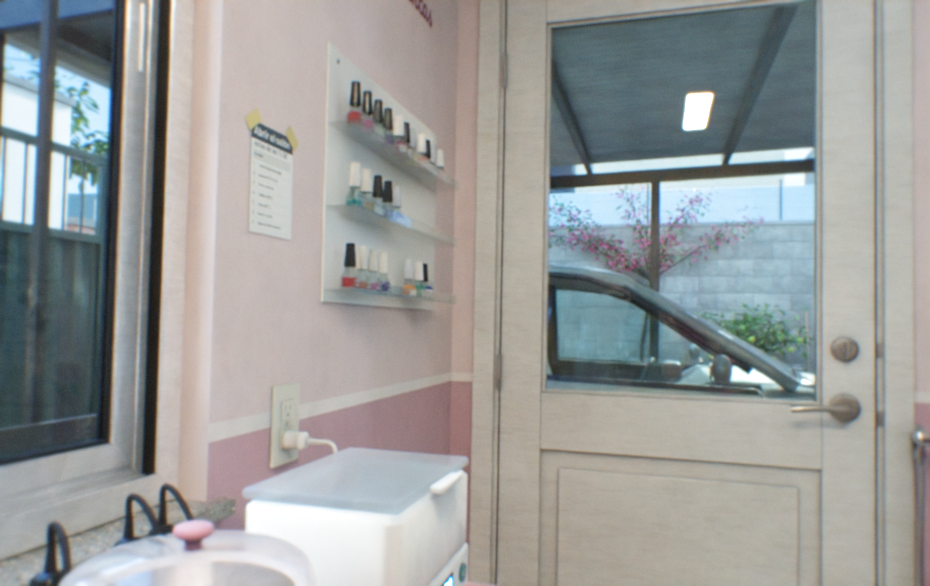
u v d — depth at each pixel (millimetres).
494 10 1757
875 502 1482
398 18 1386
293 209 994
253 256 896
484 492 1715
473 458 1726
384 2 1315
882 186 1490
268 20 925
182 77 818
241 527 877
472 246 1763
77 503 676
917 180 1473
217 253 823
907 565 1440
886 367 1465
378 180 1204
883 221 1483
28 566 588
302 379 1024
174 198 806
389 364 1357
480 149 1753
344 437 1164
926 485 1446
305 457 1035
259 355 912
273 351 946
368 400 1259
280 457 955
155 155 820
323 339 1087
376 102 1202
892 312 1466
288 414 973
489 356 1725
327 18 1090
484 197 1745
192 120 834
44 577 535
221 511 800
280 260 961
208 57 831
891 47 1486
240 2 863
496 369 1728
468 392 1750
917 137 1476
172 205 803
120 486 730
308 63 1032
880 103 1497
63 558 516
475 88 1777
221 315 832
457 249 1774
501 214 1741
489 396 1721
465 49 1790
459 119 1787
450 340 1758
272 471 946
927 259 1462
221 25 827
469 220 1768
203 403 814
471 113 1778
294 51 992
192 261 826
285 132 967
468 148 1776
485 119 1752
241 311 872
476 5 1785
